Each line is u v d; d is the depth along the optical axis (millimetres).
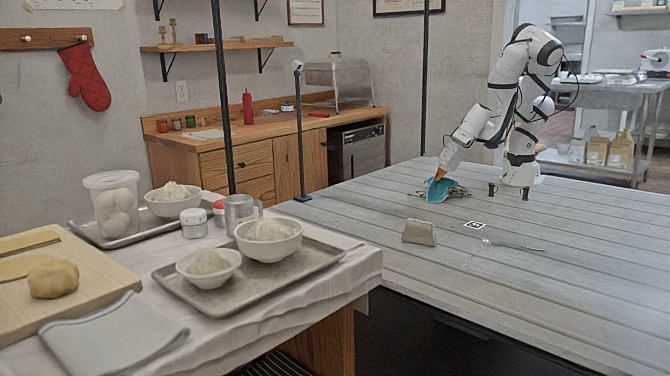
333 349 1149
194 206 1264
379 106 3340
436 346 1855
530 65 1975
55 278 843
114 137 2504
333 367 1166
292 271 977
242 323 813
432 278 1370
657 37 5606
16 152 2194
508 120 1959
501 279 1353
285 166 2702
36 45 2157
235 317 827
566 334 1101
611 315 1169
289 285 912
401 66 3232
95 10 2327
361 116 3102
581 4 9332
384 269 1430
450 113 3065
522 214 1829
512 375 1687
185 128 2712
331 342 1148
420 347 1852
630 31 5772
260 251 968
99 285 896
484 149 2949
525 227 1707
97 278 923
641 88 3886
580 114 6350
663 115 5744
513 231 1676
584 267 1408
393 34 3216
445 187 2018
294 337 1248
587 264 1426
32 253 1042
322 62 3062
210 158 2336
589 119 6303
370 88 3452
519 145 2127
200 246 1117
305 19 3290
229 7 2856
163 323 773
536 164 2185
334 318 1119
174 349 743
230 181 1805
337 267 995
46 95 2241
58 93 2276
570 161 4517
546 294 1270
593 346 1056
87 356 694
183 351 739
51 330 758
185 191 1281
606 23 5921
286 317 888
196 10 2707
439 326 1981
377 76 3385
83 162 2414
